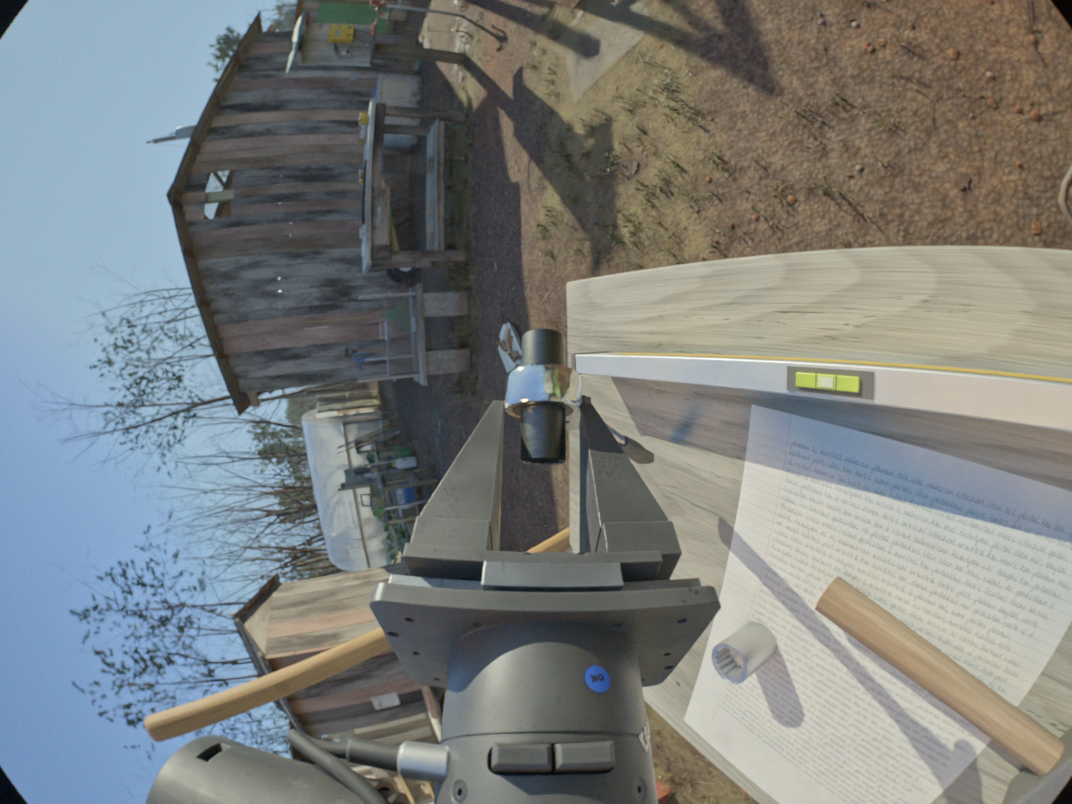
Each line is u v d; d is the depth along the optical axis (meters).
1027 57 0.228
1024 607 0.117
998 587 0.137
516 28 2.072
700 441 0.382
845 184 0.754
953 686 0.135
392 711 2.523
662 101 1.222
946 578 0.173
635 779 0.073
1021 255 0.119
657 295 0.412
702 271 0.353
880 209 0.691
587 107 1.608
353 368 5.563
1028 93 0.270
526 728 0.079
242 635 2.288
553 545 0.627
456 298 3.332
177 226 3.889
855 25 0.555
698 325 0.368
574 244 1.879
